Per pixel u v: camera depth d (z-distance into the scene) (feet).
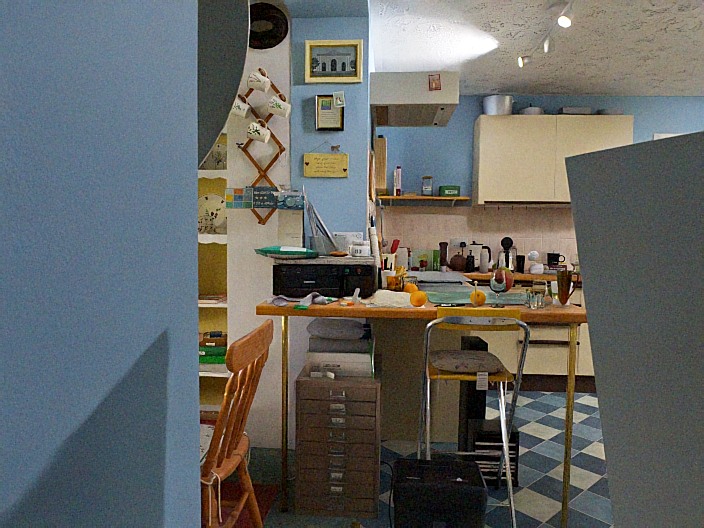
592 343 1.179
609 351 1.165
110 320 0.664
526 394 11.991
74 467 0.589
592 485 7.597
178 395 0.888
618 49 10.062
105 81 0.641
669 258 1.103
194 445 0.967
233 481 7.607
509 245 12.191
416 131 13.775
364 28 8.236
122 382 0.697
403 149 13.831
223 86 1.093
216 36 1.082
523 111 12.912
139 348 0.744
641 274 1.126
